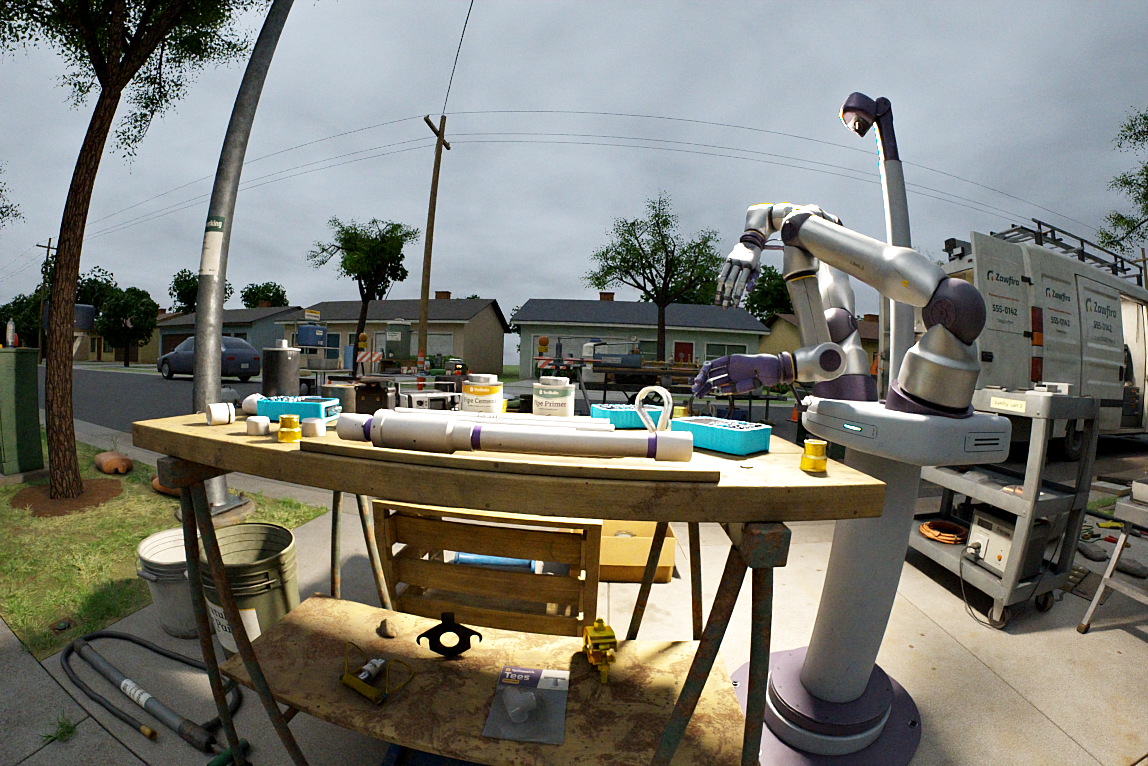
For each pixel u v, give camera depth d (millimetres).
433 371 4458
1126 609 659
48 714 330
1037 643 754
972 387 505
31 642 459
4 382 1215
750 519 381
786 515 378
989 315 3051
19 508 1032
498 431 455
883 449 595
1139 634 523
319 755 615
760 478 407
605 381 4327
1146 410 2763
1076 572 1007
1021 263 2983
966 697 680
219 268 1748
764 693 405
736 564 402
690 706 410
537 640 821
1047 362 2929
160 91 2215
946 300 499
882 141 711
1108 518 1378
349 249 12532
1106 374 2815
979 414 549
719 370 861
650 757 501
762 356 792
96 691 473
